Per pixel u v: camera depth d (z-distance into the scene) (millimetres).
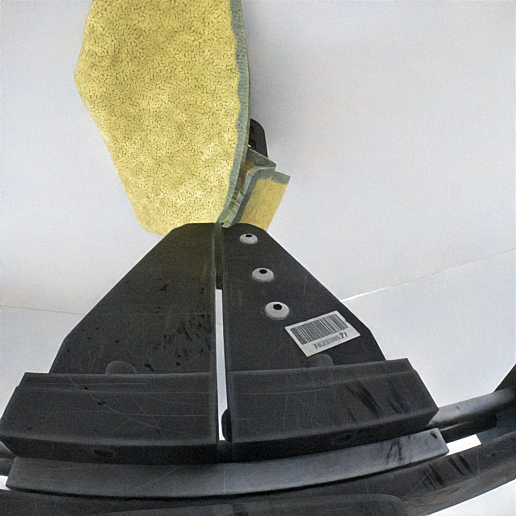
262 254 96
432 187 251
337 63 131
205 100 118
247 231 108
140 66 108
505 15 100
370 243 371
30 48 97
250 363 59
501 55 121
